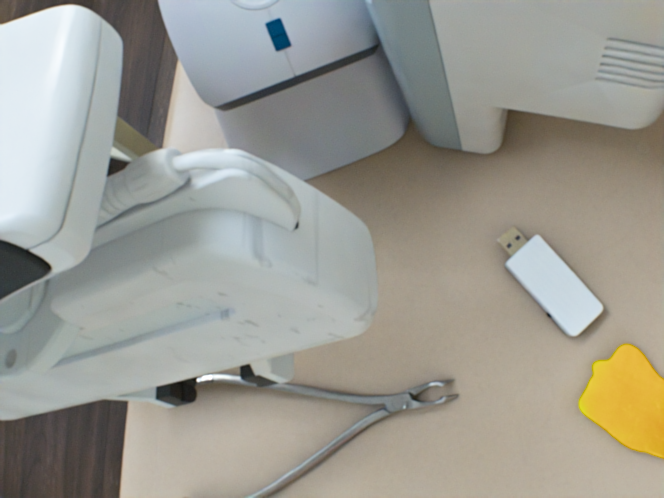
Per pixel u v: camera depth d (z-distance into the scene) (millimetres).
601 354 366
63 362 235
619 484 355
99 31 158
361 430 373
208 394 383
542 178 381
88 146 143
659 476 354
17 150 135
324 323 211
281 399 379
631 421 355
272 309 200
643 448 350
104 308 194
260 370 271
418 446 369
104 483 1262
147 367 238
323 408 376
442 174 386
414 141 390
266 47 261
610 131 380
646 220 372
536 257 363
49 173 133
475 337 373
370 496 368
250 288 187
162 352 226
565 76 250
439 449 368
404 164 389
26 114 139
